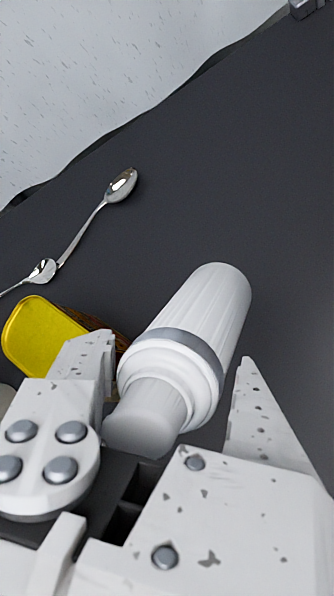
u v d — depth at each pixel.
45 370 0.321
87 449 0.078
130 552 0.063
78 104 0.416
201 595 0.057
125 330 0.393
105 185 0.445
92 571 0.060
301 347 0.325
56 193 0.472
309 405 0.313
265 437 0.099
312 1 0.378
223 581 0.059
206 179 0.395
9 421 0.084
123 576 0.059
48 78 0.380
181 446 0.085
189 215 0.394
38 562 0.063
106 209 0.437
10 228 0.489
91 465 0.074
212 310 0.162
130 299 0.399
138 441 0.118
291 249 0.346
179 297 0.174
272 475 0.078
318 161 0.354
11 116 0.395
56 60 0.366
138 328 0.388
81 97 0.409
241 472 0.079
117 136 0.454
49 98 0.398
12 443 0.079
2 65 0.353
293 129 0.370
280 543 0.065
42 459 0.075
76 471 0.073
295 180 0.359
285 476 0.078
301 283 0.336
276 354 0.331
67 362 0.128
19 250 0.475
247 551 0.064
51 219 0.466
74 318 0.336
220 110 0.407
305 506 0.072
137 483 0.087
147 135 0.437
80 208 0.452
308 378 0.318
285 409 0.319
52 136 0.436
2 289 0.472
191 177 0.403
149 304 0.389
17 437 0.079
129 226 0.419
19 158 0.439
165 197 0.410
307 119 0.367
